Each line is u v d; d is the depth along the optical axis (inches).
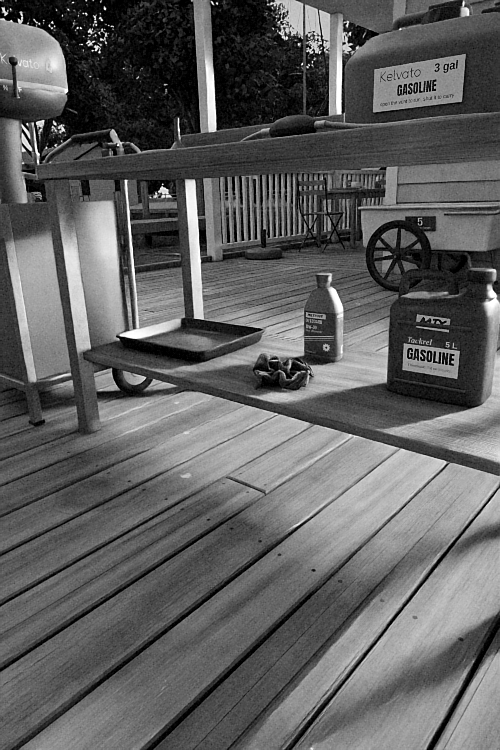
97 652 35.45
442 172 172.30
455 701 32.09
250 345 66.15
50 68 69.97
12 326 69.80
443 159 45.90
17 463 61.39
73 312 63.78
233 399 50.87
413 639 35.61
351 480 55.43
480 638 35.52
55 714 31.47
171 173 55.01
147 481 57.17
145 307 146.82
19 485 56.71
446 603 38.60
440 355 45.24
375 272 160.16
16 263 65.84
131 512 51.10
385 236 159.91
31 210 67.28
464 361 44.27
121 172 51.09
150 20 790.78
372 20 295.71
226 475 57.90
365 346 103.00
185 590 40.74
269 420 70.81
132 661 34.69
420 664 33.73
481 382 44.57
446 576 41.28
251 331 68.43
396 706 31.05
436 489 53.21
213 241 242.41
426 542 45.29
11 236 64.81
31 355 69.41
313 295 57.44
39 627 37.70
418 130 32.75
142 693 32.43
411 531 46.81
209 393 52.83
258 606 38.94
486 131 30.41
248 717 30.67
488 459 36.59
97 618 38.32
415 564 42.69
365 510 50.19
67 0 833.09
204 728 30.13
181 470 58.63
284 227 280.64
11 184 72.71
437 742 29.12
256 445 63.88
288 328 118.74
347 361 58.65
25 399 81.23
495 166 162.24
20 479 57.93
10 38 66.04
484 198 166.17
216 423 70.35
